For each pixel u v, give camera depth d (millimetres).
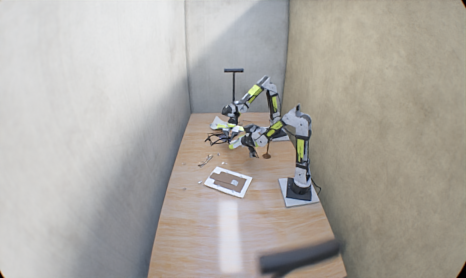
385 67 444
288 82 1641
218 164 1077
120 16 445
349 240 624
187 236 663
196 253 595
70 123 303
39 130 195
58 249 175
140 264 545
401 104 390
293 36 1364
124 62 550
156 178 904
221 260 573
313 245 183
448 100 165
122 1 422
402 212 341
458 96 118
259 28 1458
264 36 1502
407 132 368
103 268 312
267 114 1674
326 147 985
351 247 590
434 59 188
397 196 388
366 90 590
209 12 1359
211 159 1116
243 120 1553
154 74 868
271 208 796
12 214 77
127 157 610
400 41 322
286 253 178
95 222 356
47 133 221
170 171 1166
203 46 1549
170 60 1124
